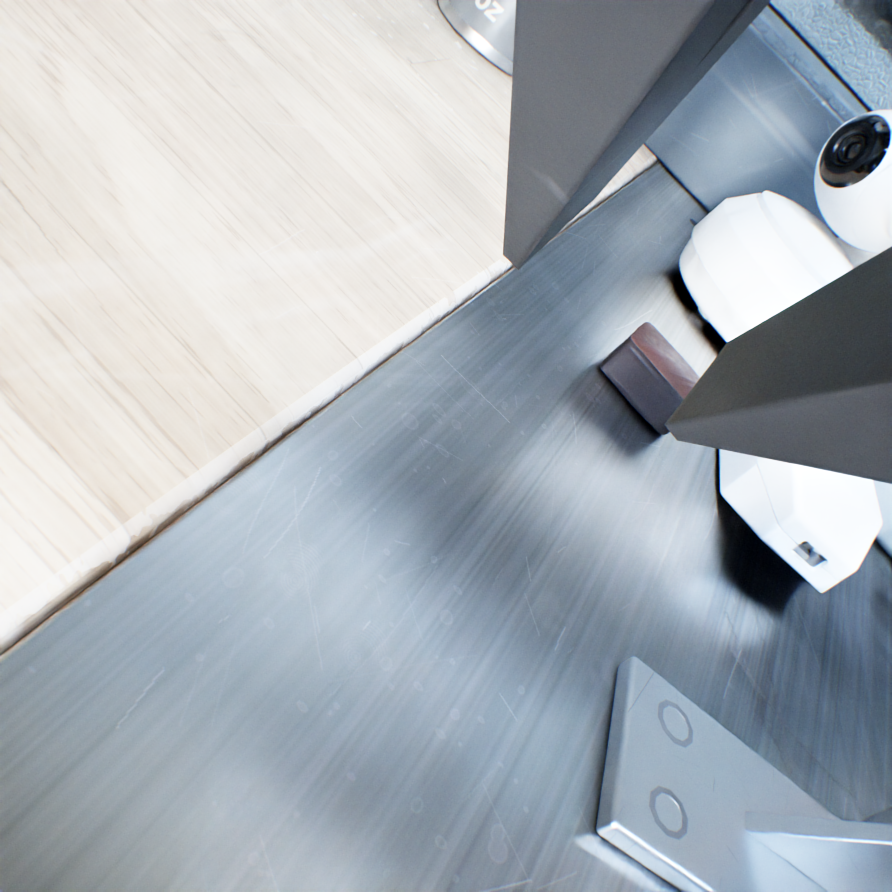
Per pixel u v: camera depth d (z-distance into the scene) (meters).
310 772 0.163
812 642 0.315
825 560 0.311
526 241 0.066
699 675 0.258
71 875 0.126
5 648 0.144
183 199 0.238
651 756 0.214
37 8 0.246
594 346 0.341
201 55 0.288
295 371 0.226
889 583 0.396
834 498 0.315
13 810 0.126
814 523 0.304
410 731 0.183
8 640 0.144
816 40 0.522
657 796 0.207
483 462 0.253
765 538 0.309
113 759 0.141
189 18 0.298
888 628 0.367
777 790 0.238
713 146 0.547
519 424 0.276
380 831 0.164
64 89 0.233
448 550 0.223
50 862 0.125
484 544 0.232
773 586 0.320
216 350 0.212
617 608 0.252
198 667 0.161
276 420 0.212
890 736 0.313
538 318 0.325
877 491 0.399
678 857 0.199
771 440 0.062
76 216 0.208
